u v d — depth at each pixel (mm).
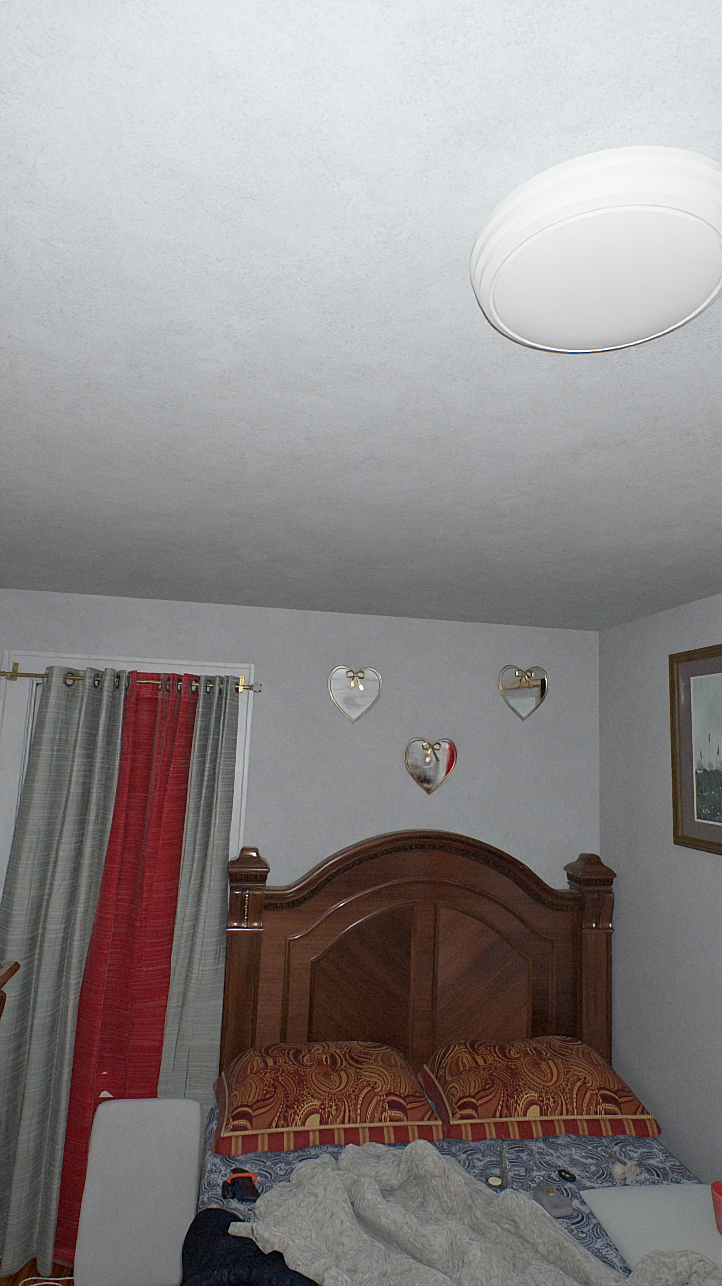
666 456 1348
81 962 2592
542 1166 2180
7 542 2158
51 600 2876
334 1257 1645
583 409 1180
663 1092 2540
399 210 760
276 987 2711
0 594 2847
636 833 2831
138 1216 2466
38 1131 2507
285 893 2730
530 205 705
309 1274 1542
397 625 3099
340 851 2832
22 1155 2453
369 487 1577
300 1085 2324
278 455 1423
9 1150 2537
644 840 2772
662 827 2659
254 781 2912
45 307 959
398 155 689
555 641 3210
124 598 2925
